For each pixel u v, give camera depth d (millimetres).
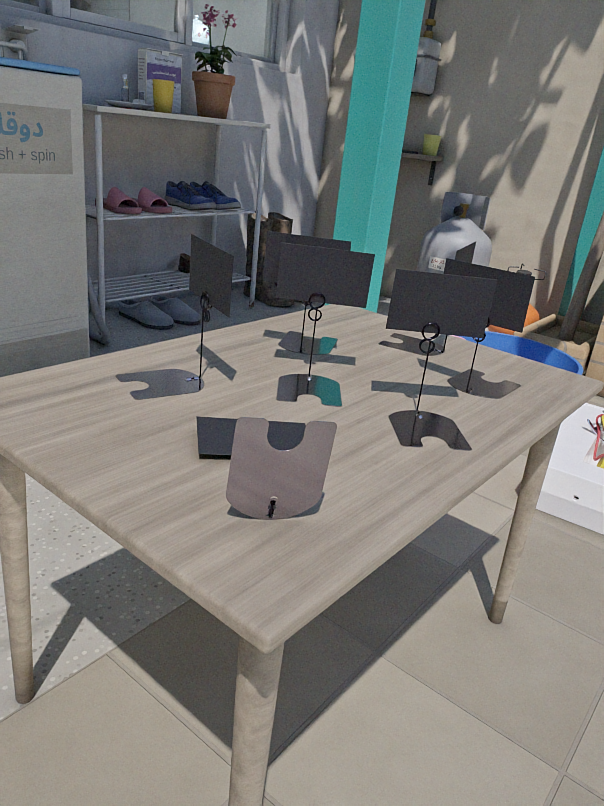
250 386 793
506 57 2630
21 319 1740
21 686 856
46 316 1796
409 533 539
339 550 503
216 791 786
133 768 802
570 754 887
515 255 2810
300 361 895
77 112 1672
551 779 848
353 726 892
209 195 2552
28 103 1567
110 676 928
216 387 779
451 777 836
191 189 2484
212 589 446
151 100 2283
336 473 615
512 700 963
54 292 1791
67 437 625
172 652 981
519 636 1091
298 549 498
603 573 1282
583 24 2429
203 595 444
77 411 680
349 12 3016
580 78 2481
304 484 520
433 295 721
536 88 2588
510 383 899
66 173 1703
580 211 2599
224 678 945
